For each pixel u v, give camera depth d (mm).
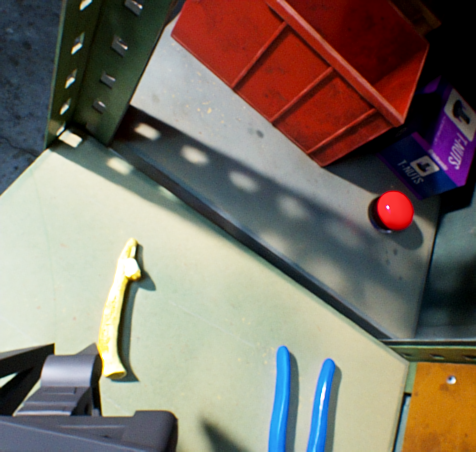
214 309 357
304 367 385
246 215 404
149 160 369
